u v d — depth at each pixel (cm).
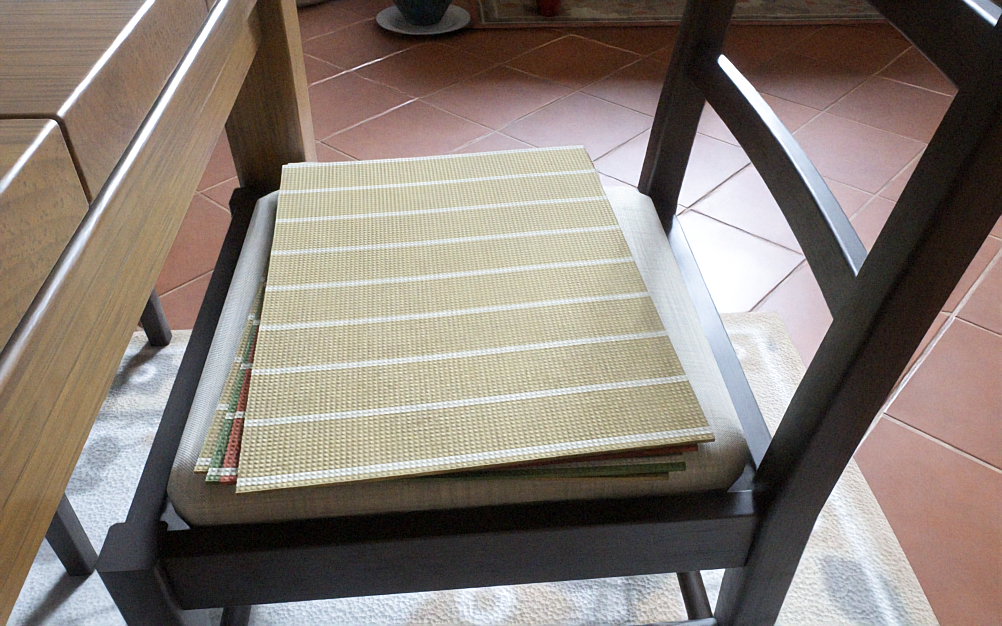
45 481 31.0
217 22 34.9
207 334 61.8
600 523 48.8
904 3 41.1
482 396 50.3
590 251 62.7
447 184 70.0
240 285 62.4
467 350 53.6
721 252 148.1
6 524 28.3
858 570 95.9
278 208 66.6
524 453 46.7
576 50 222.2
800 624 90.5
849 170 172.2
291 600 50.8
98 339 36.1
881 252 38.6
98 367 36.0
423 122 187.2
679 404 49.8
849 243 44.9
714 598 92.9
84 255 21.5
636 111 193.4
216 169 169.4
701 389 53.9
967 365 125.2
